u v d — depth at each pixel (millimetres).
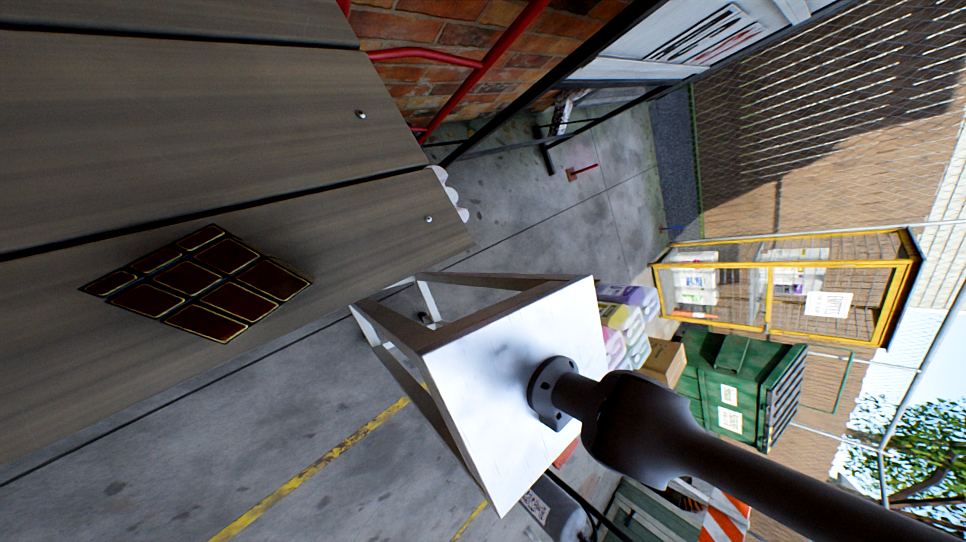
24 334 116
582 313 357
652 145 2556
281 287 126
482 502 1524
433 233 237
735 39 687
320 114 176
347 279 196
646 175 2534
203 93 143
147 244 135
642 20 401
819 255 1913
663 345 1726
